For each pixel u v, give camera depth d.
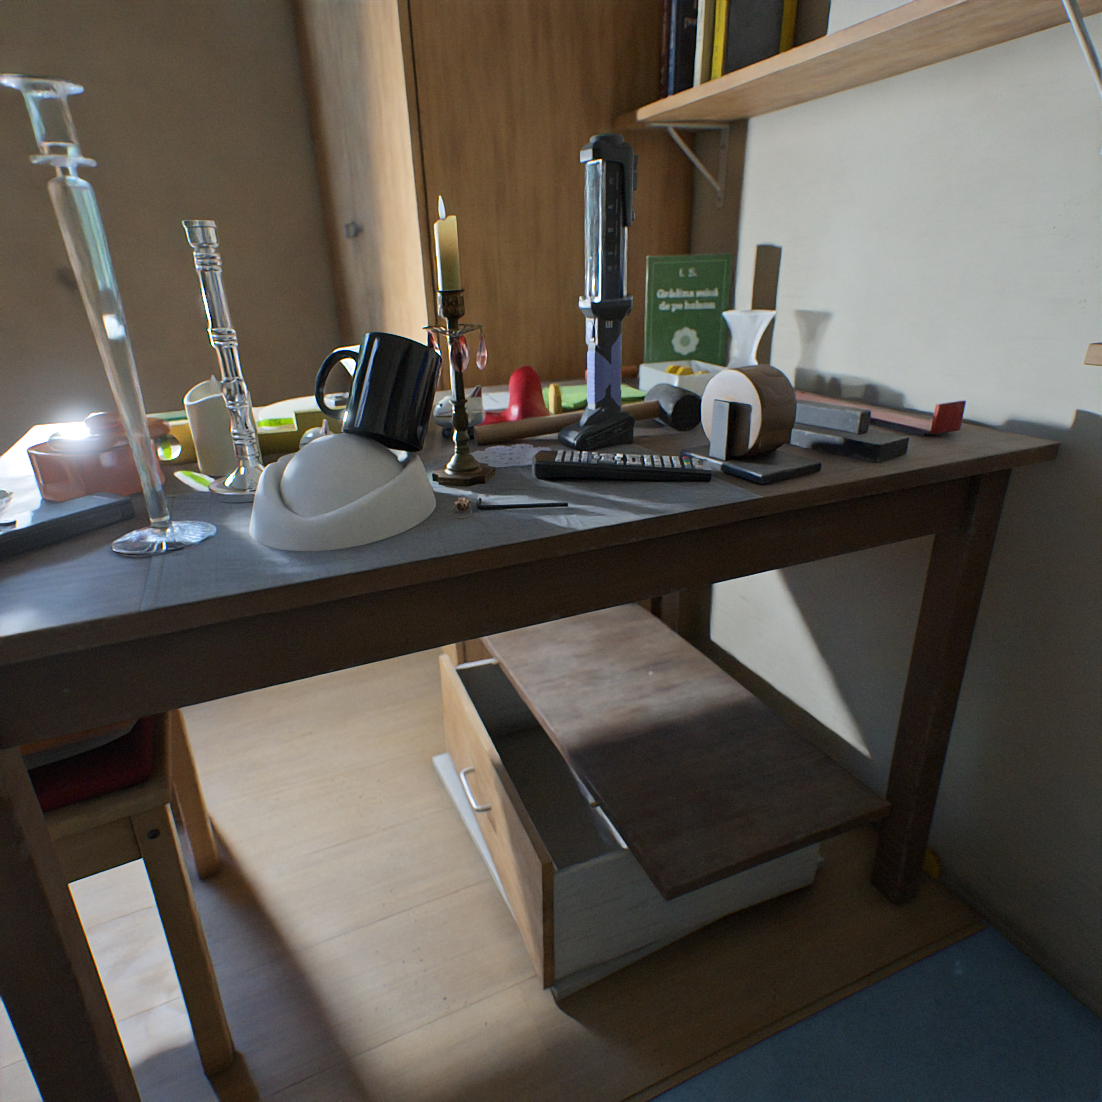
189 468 0.876
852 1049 0.961
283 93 2.165
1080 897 0.993
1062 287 0.875
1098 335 0.849
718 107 1.183
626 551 0.722
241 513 0.709
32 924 0.591
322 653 0.627
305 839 1.312
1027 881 1.059
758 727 1.208
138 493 0.781
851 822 1.015
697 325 1.326
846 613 1.284
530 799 1.345
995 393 0.968
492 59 1.246
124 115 2.041
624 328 1.517
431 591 0.648
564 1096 0.908
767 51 1.153
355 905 1.176
